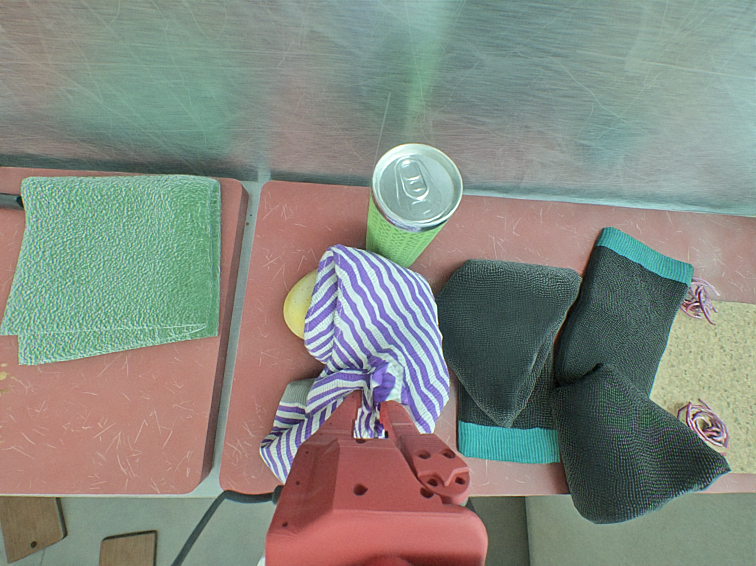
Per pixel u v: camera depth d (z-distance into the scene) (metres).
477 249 0.245
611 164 0.215
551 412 0.210
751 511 0.426
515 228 0.253
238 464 0.195
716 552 0.465
